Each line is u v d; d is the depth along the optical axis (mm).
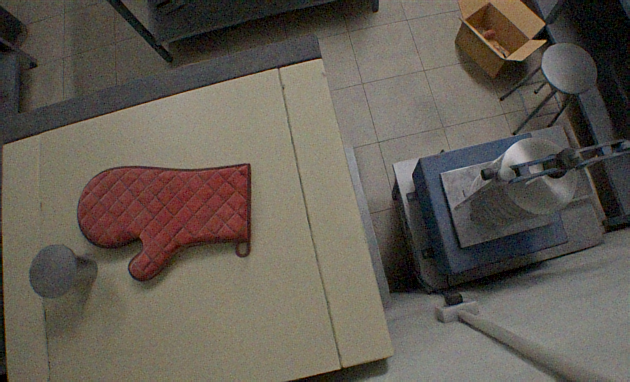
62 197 528
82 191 529
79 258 476
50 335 483
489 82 2040
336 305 487
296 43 576
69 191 530
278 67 569
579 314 524
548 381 330
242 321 485
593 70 1502
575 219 1363
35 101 2082
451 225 1128
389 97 2028
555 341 437
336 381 513
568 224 1359
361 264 499
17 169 540
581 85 1486
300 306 488
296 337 479
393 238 1859
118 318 487
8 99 1924
